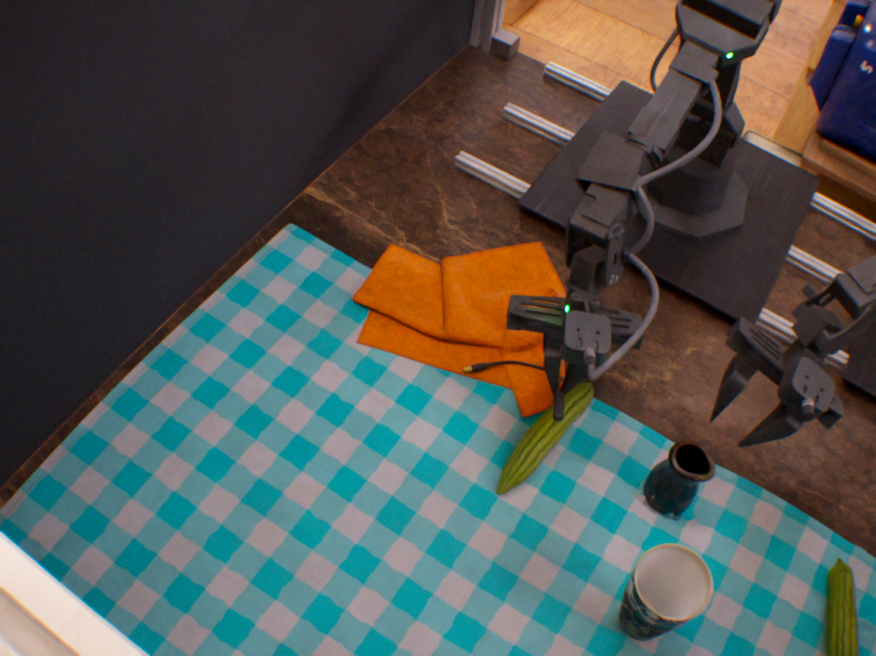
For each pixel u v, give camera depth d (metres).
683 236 1.271
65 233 0.857
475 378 1.114
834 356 1.177
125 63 0.812
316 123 1.210
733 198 1.321
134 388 1.052
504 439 1.068
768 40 3.272
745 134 2.302
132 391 1.050
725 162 1.257
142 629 0.880
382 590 0.939
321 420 1.056
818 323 0.854
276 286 1.169
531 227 1.283
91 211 0.878
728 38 0.915
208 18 0.888
